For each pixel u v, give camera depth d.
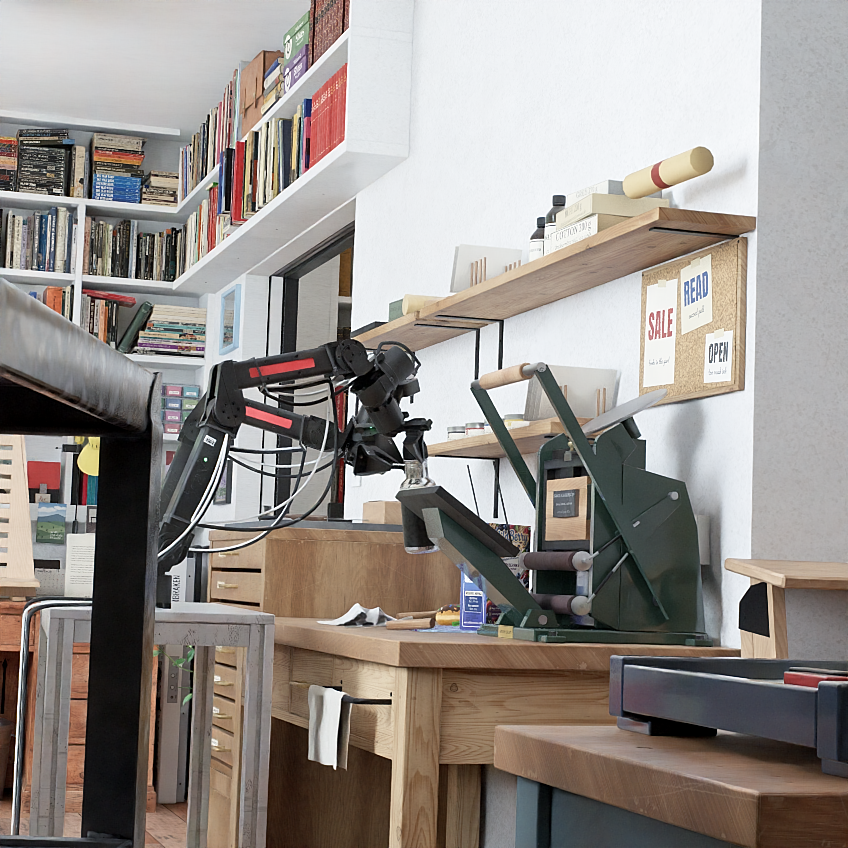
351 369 3.295
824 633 3.020
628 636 3.015
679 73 3.361
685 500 3.065
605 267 3.451
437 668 2.833
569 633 2.983
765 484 3.006
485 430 3.898
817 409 3.046
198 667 3.811
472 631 3.323
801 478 3.027
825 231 3.074
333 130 5.118
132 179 7.508
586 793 1.294
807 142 3.076
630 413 3.097
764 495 3.004
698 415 3.202
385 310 5.131
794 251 3.053
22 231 7.353
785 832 1.059
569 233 3.390
